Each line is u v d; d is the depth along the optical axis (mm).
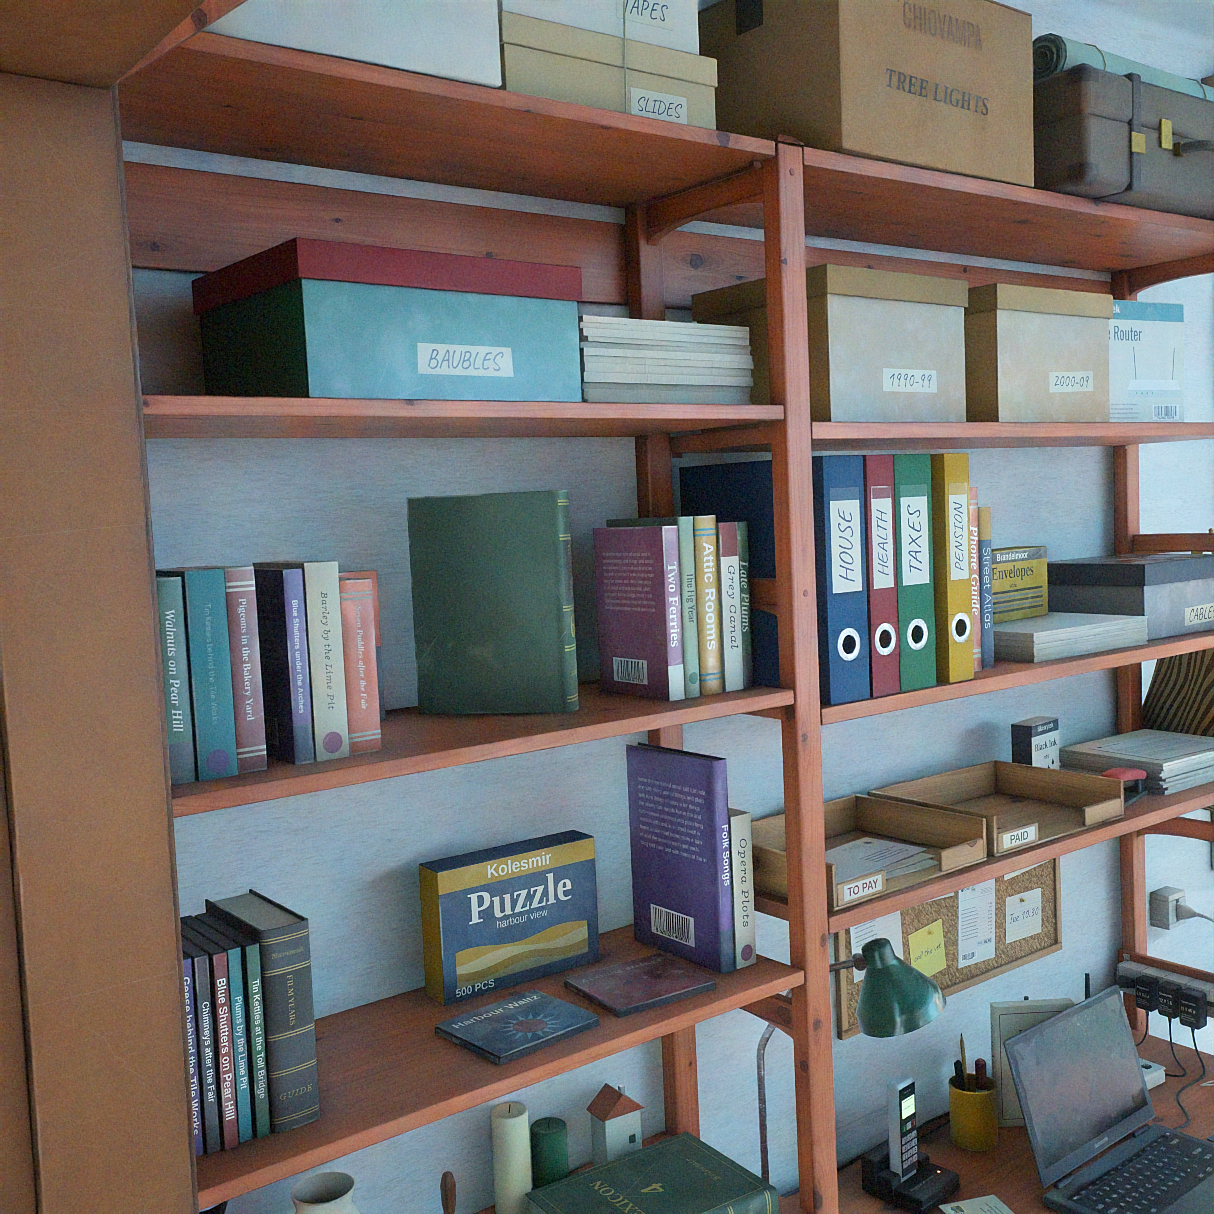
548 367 1403
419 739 1368
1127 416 2235
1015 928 2409
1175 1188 1987
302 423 1279
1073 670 1965
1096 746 2383
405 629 1619
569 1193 1649
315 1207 1433
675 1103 1862
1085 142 1855
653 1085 1894
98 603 801
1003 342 1876
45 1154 794
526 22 1413
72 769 795
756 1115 2025
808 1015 1634
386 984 1620
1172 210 2085
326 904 1566
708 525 1579
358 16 1217
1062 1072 2071
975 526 1890
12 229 765
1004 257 2284
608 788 1825
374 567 1590
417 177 1572
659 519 1580
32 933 784
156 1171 836
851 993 2139
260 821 1512
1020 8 2337
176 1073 841
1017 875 2409
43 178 774
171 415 1123
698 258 1875
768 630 1730
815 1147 1647
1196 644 2181
